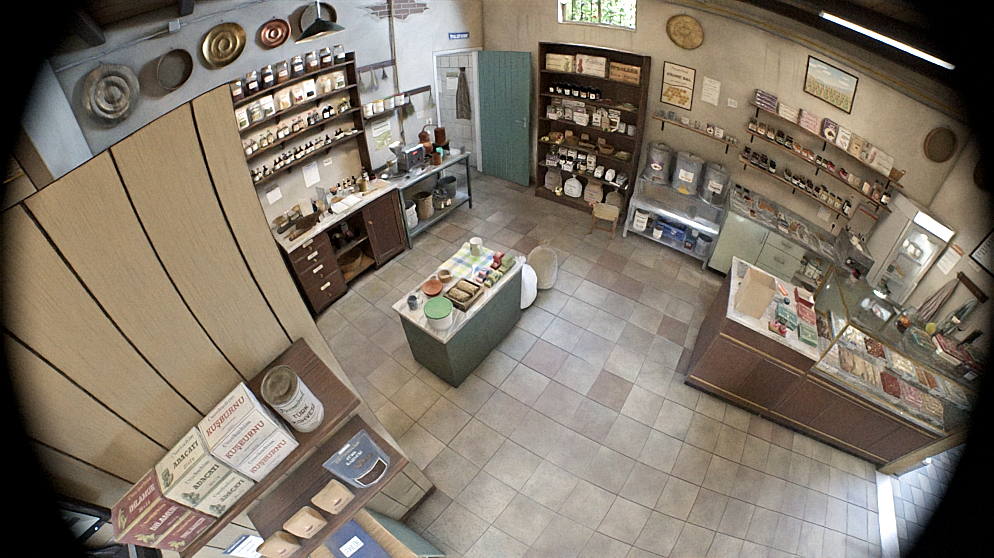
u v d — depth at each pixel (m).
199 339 0.433
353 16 2.348
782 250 2.553
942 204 0.967
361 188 3.089
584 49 3.297
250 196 0.466
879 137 1.389
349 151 3.171
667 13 2.408
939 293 0.926
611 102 3.346
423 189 4.370
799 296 1.777
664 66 2.851
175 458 0.259
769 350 1.624
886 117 1.229
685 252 3.444
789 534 1.040
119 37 0.676
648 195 3.959
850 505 0.951
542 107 3.889
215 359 0.474
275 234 2.617
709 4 2.024
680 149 3.340
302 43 2.096
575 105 3.777
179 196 0.334
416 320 2.164
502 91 4.202
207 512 0.278
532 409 2.295
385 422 2.194
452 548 1.476
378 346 2.745
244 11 1.426
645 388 2.353
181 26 1.039
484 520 1.648
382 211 3.220
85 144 0.756
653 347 2.655
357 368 2.557
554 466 1.936
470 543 1.511
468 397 2.385
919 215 1.075
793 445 1.611
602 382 2.436
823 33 1.324
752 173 2.858
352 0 2.218
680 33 2.474
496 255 2.505
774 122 2.340
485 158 5.110
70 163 0.574
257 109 1.998
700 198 3.231
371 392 2.389
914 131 1.033
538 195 4.662
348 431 0.879
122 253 0.253
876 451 1.028
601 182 3.927
